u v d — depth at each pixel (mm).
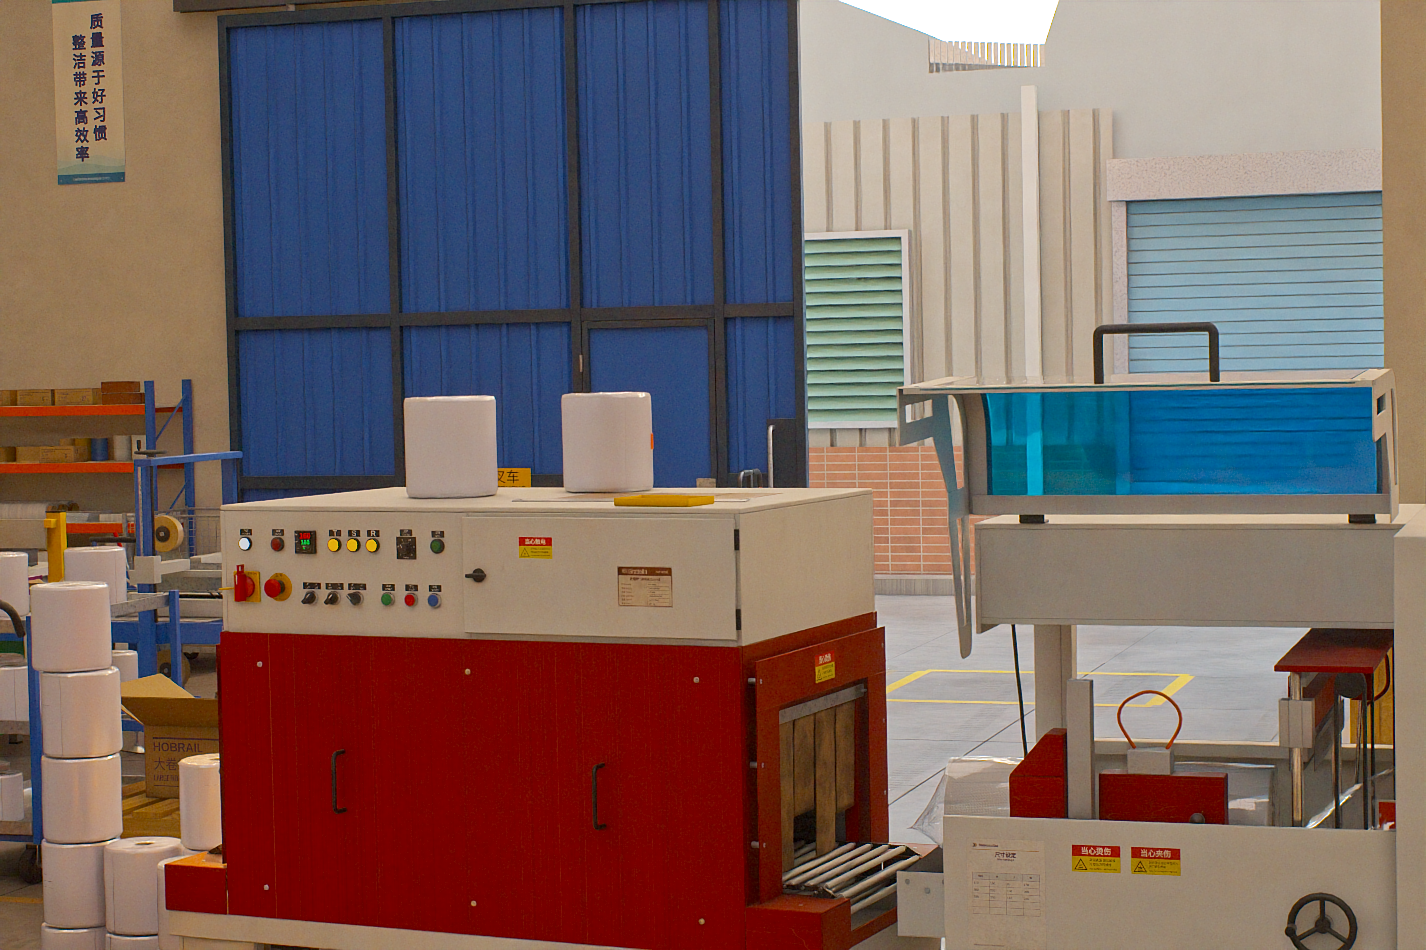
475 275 16324
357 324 16552
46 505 17014
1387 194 14659
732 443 15863
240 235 16830
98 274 17239
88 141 17204
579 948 5274
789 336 15718
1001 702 13853
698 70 15816
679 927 5178
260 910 5592
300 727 5527
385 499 5688
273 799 5565
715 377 15835
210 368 17014
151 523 11860
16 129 17379
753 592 5154
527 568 5284
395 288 16456
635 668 5191
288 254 16730
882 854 5619
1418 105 14584
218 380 17000
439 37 16323
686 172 15852
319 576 5506
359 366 16612
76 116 17223
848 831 5654
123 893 6615
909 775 11553
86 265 17263
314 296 16687
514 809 5321
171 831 9287
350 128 16552
